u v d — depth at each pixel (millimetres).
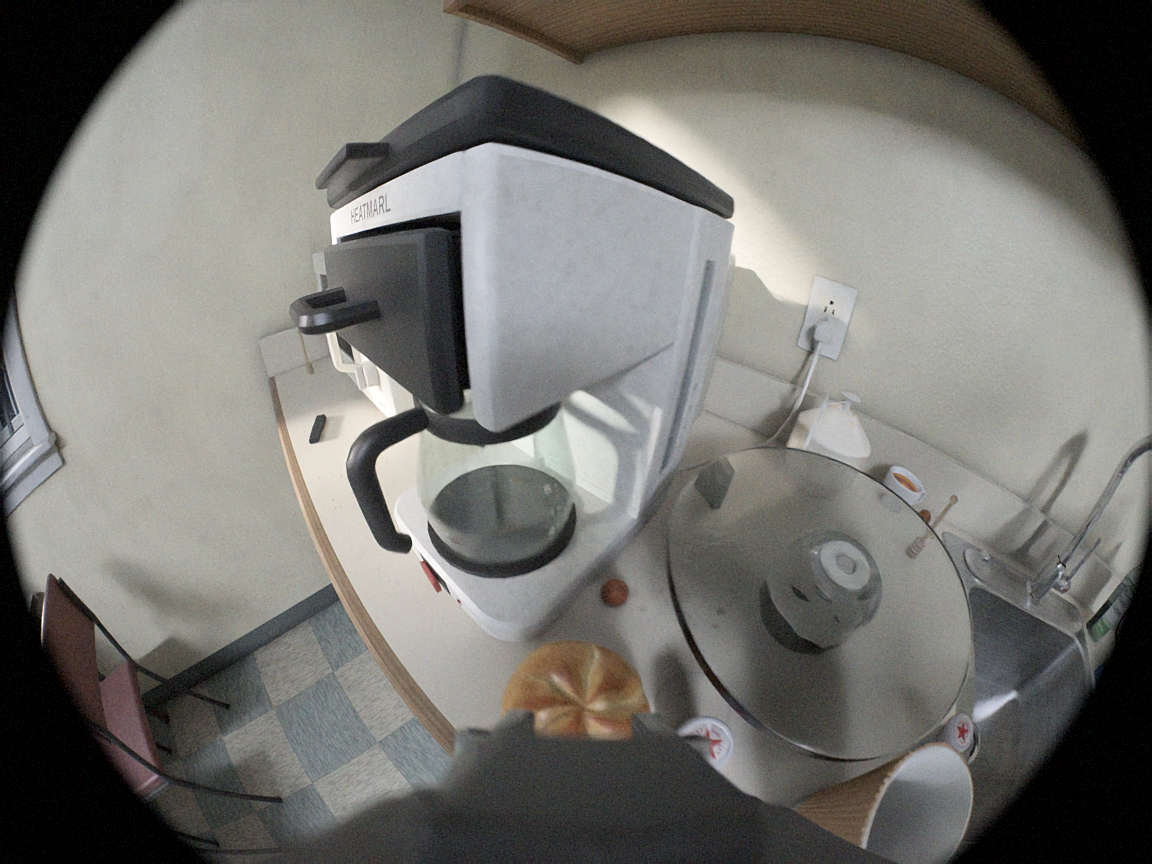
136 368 297
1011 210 123
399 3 327
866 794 50
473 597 220
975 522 279
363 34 341
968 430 283
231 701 461
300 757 433
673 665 215
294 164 445
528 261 91
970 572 229
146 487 356
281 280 559
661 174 123
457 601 232
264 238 479
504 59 505
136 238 198
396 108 550
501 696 188
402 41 425
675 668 213
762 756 139
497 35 473
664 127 419
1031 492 195
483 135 66
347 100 444
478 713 174
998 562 221
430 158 83
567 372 128
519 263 88
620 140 95
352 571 258
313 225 563
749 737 155
